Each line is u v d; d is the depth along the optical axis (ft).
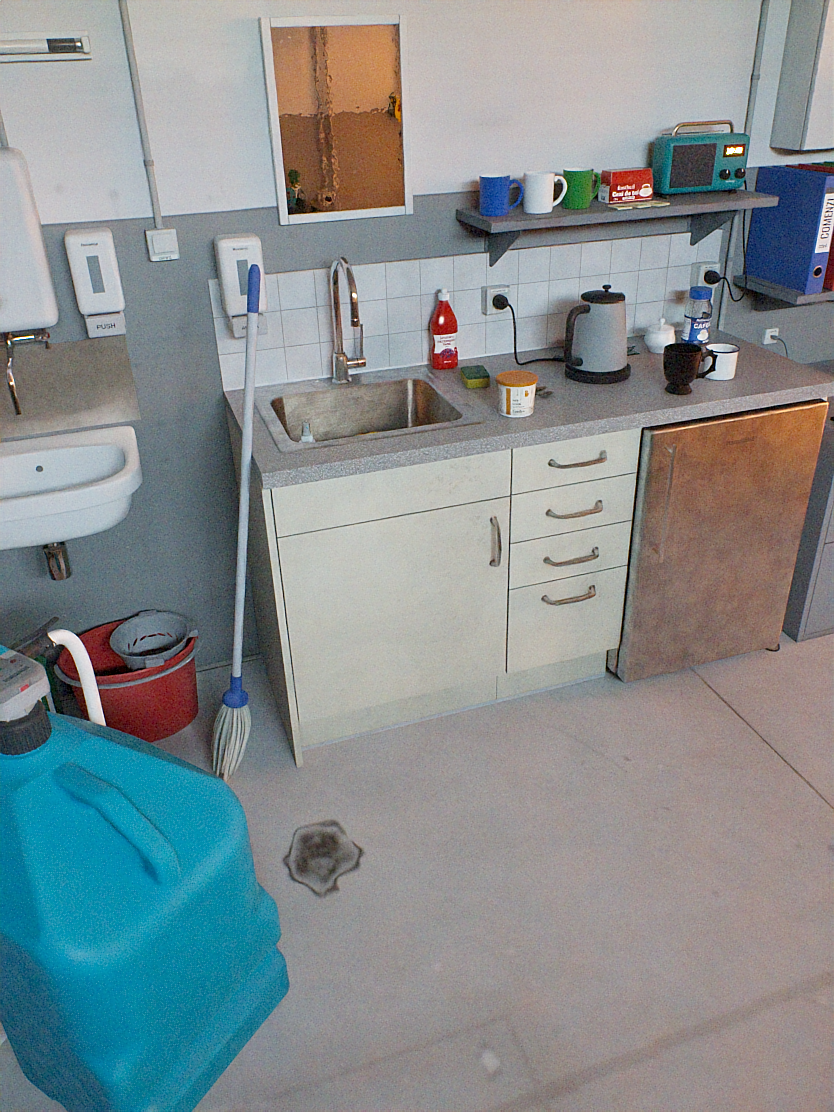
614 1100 5.381
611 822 7.299
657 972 6.111
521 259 8.361
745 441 7.720
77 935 4.457
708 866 6.882
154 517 8.395
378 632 7.560
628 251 8.678
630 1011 5.871
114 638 8.190
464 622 7.812
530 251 8.353
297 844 7.196
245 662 9.374
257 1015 5.758
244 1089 5.504
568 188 7.668
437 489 7.095
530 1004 5.935
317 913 6.613
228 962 5.312
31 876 4.555
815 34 7.882
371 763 7.988
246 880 5.283
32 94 6.565
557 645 8.299
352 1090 5.479
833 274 8.467
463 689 8.461
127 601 8.706
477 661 8.071
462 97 7.548
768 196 8.052
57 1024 4.684
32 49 6.290
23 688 4.744
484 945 6.336
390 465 6.710
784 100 8.371
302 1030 5.825
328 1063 5.630
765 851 6.992
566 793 7.597
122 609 8.728
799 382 7.755
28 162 6.754
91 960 4.426
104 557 8.418
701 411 7.419
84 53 6.481
